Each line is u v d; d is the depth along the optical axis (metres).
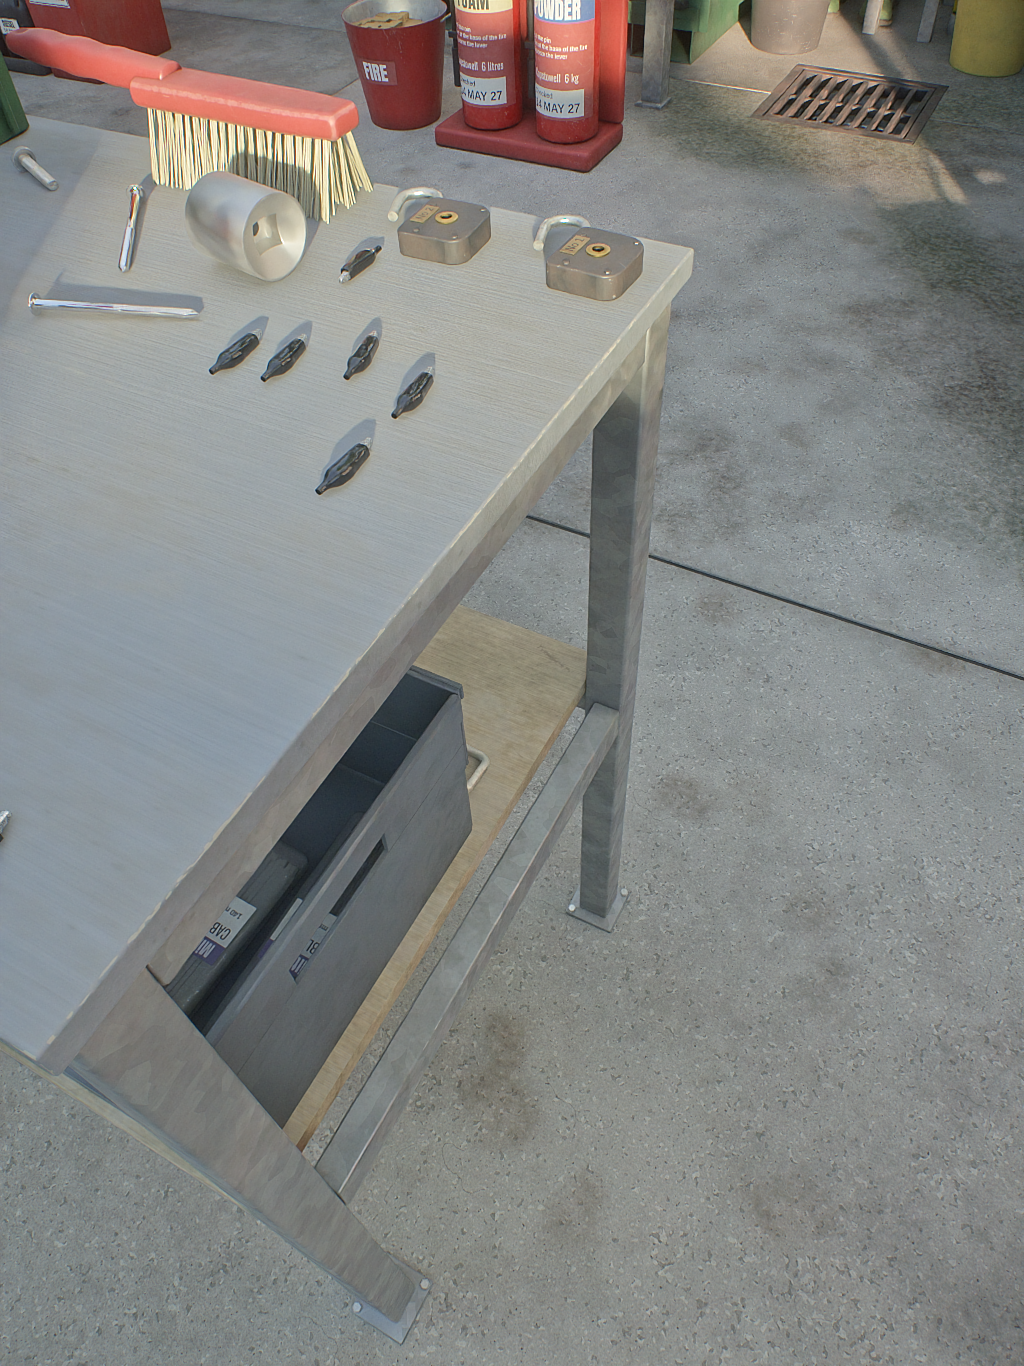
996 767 1.298
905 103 2.687
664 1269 0.948
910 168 2.425
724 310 2.035
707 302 2.057
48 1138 1.047
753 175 2.428
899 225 2.240
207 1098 0.407
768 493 1.664
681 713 1.376
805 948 1.151
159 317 0.539
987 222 2.236
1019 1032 1.077
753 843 1.242
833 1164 1.001
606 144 2.496
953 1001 1.103
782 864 1.221
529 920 1.188
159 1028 0.353
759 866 1.221
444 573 0.417
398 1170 1.015
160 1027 0.354
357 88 2.902
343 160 0.592
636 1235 0.968
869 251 2.169
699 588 1.529
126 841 0.328
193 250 0.589
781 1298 0.928
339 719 0.379
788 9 2.835
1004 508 1.618
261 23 3.325
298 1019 0.589
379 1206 0.994
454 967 0.713
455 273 0.558
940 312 2.001
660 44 2.601
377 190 0.630
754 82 2.812
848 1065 1.063
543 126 2.456
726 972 1.136
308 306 0.542
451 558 0.418
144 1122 0.398
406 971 0.696
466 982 0.714
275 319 0.535
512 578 1.559
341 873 0.560
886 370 1.878
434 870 0.716
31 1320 0.939
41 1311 0.944
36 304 0.542
